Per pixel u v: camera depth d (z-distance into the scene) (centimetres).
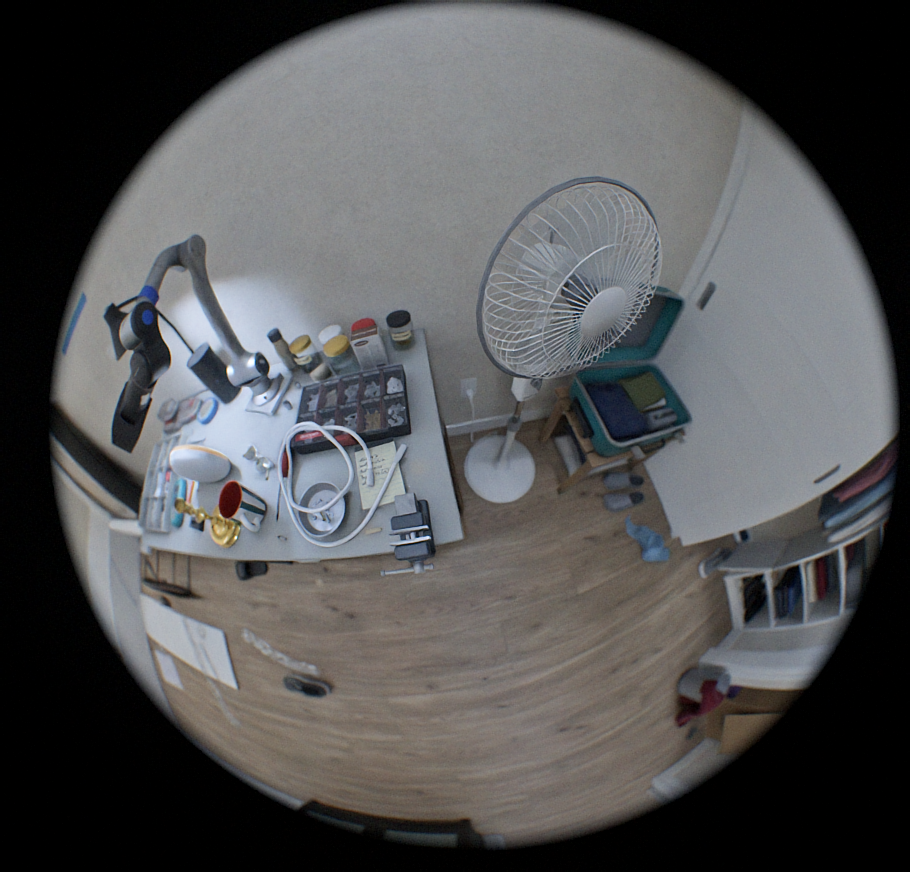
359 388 53.4
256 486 43.0
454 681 70.4
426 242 51.1
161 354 17.3
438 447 50.6
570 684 67.3
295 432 44.0
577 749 41.4
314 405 53.7
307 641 72.3
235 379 44.7
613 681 64.7
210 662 40.0
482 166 36.6
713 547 96.5
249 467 45.3
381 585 93.4
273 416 53.4
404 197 39.8
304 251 42.4
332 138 22.1
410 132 26.5
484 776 34.0
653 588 89.8
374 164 31.0
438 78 15.3
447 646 80.0
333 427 45.4
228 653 51.6
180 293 30.2
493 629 84.9
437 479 46.9
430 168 35.1
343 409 52.2
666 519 109.5
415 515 36.1
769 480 48.2
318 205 34.5
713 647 60.2
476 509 115.0
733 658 38.8
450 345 83.3
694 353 80.5
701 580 87.0
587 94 17.7
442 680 70.4
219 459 38.9
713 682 33.7
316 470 46.5
